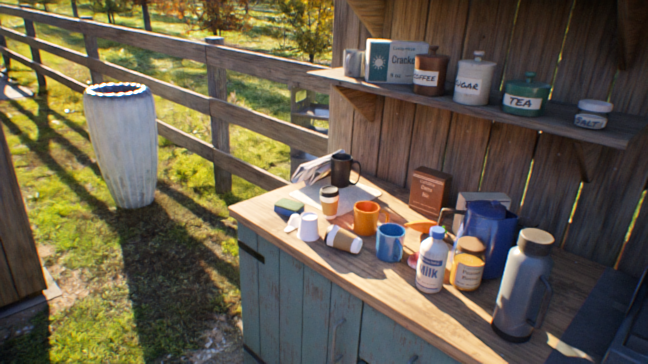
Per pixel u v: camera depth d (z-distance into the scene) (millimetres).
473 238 1114
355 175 1804
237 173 3153
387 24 1580
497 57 1329
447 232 1393
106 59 9477
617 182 1189
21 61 7082
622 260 1233
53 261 2597
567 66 1200
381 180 1765
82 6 30452
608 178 1202
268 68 2574
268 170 3929
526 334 942
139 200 3228
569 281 1172
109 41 12165
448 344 952
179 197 3448
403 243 1216
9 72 7518
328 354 1338
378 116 1725
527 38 1254
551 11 1192
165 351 1973
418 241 1336
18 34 6736
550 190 1323
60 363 1908
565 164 1272
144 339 2042
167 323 2156
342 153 1690
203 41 13456
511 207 1428
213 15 12344
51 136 4687
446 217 1488
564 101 1229
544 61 1238
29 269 2218
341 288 1202
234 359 1963
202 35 14919
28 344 1981
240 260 1585
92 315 2181
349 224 1419
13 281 2416
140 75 3901
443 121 1522
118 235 2881
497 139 1400
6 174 2010
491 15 1309
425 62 1204
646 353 840
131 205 3226
